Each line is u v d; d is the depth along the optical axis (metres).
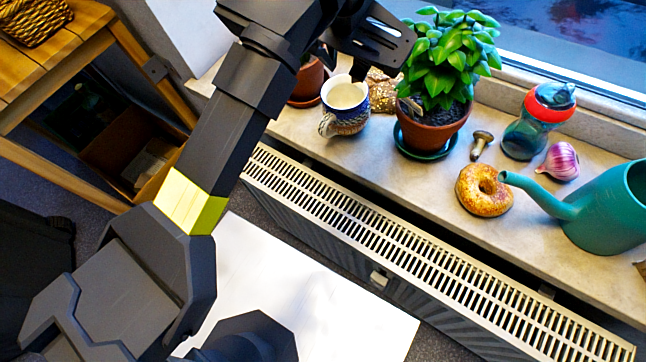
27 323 0.191
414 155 0.535
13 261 0.985
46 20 0.595
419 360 0.948
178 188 0.211
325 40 0.306
